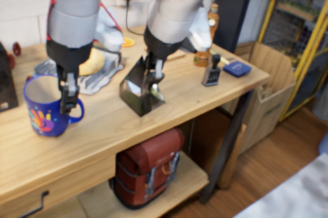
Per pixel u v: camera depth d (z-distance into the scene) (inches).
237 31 54.26
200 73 34.55
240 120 42.29
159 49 18.25
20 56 32.61
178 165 54.86
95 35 15.18
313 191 27.07
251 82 34.45
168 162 42.10
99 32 15.01
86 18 13.43
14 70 29.78
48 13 13.10
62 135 22.44
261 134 73.48
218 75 31.95
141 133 24.14
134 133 23.84
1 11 30.92
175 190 49.68
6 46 33.83
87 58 16.15
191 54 38.99
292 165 69.98
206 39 17.37
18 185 17.86
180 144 40.44
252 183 63.45
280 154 73.05
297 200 25.91
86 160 21.20
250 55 77.93
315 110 91.65
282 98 68.04
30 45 36.08
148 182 40.28
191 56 38.43
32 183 18.60
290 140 78.65
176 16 15.26
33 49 34.53
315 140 80.12
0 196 17.18
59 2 12.48
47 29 14.24
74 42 14.27
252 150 73.09
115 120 24.94
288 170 68.28
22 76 28.97
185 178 52.31
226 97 31.44
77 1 12.36
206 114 50.07
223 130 48.16
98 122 24.41
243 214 24.03
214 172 50.33
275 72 73.10
